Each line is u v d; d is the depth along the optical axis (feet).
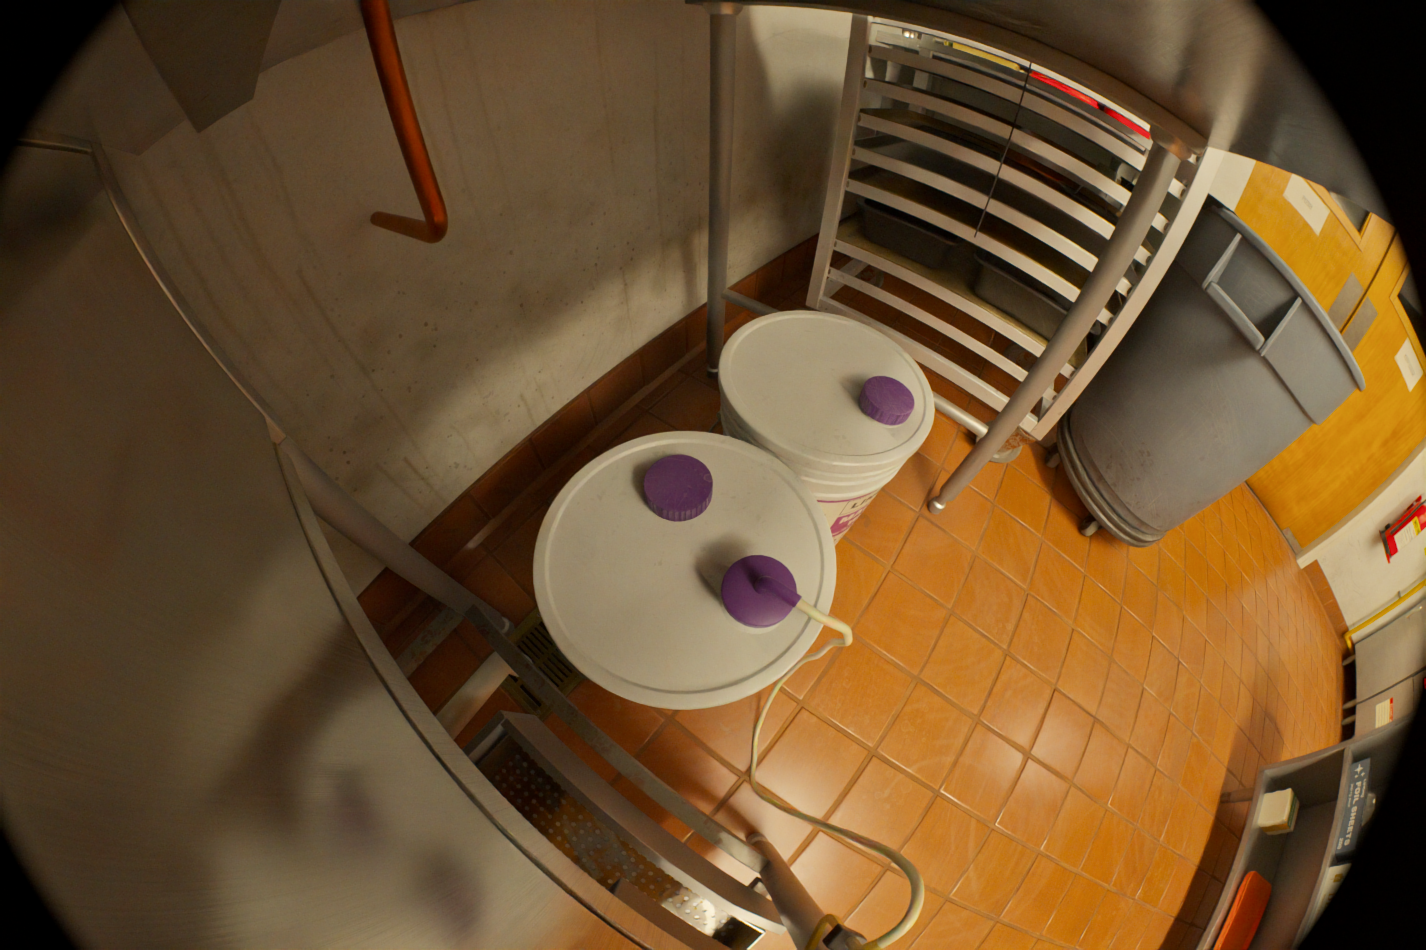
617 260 2.366
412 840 0.237
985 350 2.464
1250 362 0.820
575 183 1.773
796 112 2.547
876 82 1.567
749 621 1.162
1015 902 1.339
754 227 3.234
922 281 2.454
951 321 4.055
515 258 1.821
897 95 1.563
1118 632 2.195
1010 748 1.926
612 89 1.485
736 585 1.211
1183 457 1.498
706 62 1.684
